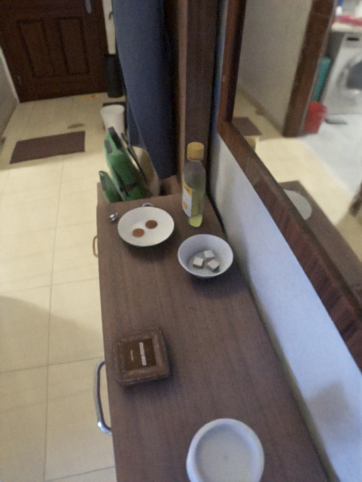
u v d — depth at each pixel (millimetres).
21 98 3217
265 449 341
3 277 1580
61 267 1644
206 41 462
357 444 281
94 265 1662
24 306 1463
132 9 624
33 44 2859
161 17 658
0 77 2811
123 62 728
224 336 450
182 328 458
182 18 590
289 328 409
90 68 3180
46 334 1365
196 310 480
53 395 1173
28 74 3052
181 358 424
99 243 574
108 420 1119
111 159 1081
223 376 407
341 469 314
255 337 449
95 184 2172
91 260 1686
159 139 836
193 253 553
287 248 385
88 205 2010
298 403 406
